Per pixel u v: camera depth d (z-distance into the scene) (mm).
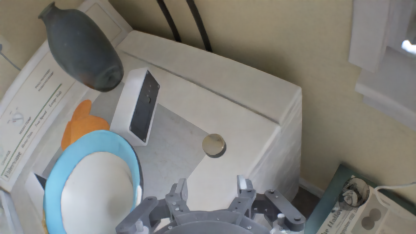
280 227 160
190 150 442
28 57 688
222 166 409
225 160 413
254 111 451
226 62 517
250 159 399
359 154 597
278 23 428
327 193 648
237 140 423
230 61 515
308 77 505
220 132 441
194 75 529
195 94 503
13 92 549
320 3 318
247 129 426
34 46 688
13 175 598
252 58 596
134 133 446
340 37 348
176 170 432
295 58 483
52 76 616
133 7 755
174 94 522
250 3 428
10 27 578
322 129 644
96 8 634
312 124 662
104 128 544
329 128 612
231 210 169
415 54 308
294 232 151
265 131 413
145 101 484
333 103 514
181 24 671
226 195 383
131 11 793
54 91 633
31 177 467
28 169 601
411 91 298
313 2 327
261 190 525
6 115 549
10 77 660
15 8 558
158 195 421
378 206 564
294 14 379
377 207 564
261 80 465
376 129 460
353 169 691
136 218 174
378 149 508
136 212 184
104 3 640
